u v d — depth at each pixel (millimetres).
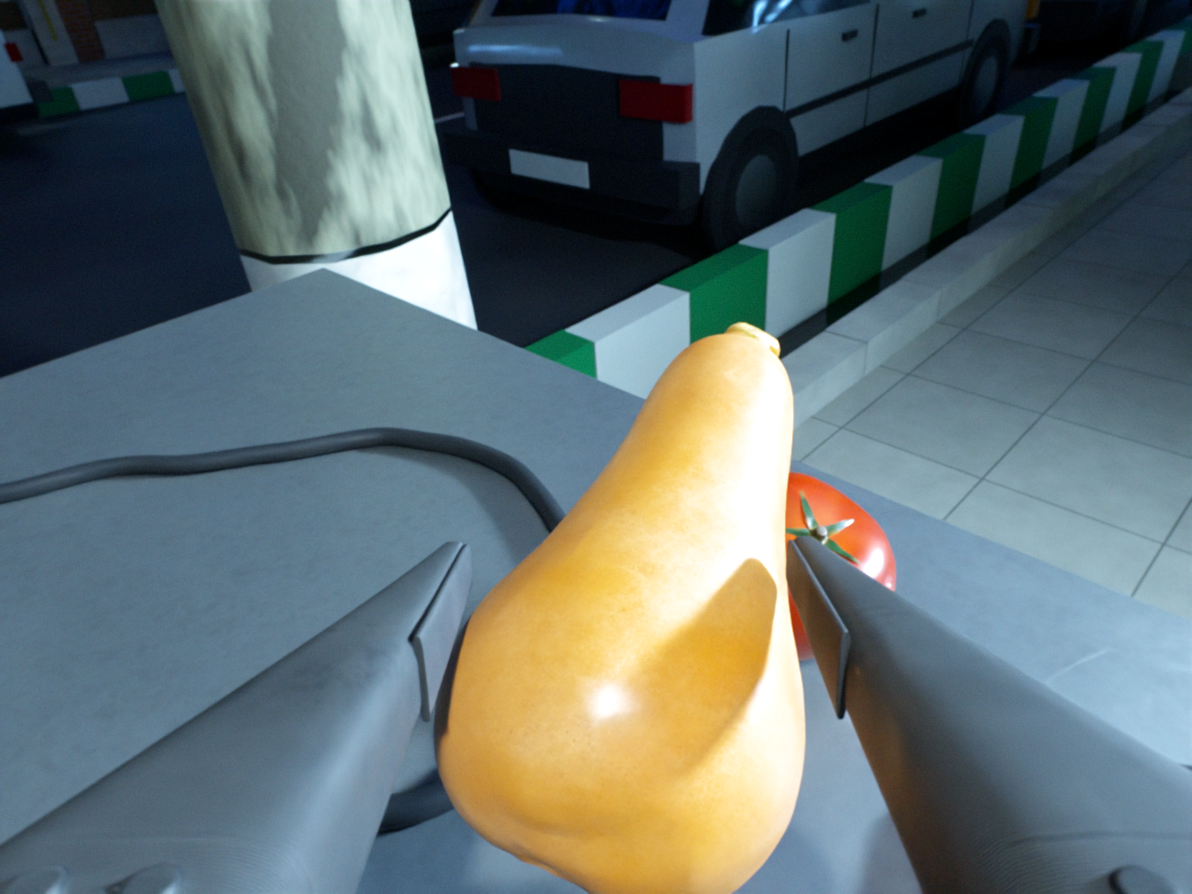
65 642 318
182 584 341
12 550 370
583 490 375
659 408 169
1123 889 63
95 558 361
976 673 95
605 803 120
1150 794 74
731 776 123
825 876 220
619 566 136
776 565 150
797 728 135
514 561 337
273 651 305
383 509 374
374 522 367
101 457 432
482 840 236
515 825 128
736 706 126
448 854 234
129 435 450
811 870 222
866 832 230
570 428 421
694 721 122
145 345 550
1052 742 82
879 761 96
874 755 98
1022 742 82
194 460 407
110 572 352
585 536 145
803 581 131
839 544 258
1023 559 316
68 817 76
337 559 347
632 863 123
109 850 71
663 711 121
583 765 119
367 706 95
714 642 129
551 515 346
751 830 125
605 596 132
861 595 118
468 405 449
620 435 411
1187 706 256
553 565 141
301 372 499
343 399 466
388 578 334
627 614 129
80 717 287
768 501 155
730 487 152
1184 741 247
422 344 519
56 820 76
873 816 233
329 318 566
